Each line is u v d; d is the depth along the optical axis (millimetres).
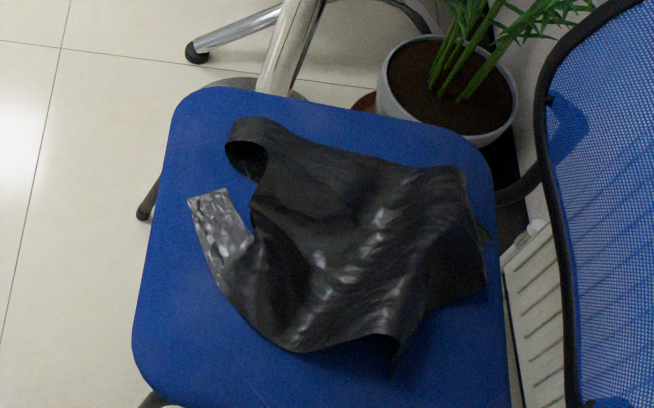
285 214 1010
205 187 1049
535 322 1168
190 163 1074
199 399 908
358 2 1841
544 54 1438
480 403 892
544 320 1145
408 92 1447
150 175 1589
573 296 885
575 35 928
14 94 1707
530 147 1443
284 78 1400
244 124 1072
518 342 1217
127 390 1353
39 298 1448
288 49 1341
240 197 1037
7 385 1361
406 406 889
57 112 1679
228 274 969
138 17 1824
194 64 1745
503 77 1467
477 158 1075
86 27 1810
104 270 1477
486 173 1064
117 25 1812
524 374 1188
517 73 1530
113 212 1544
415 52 1500
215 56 1757
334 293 957
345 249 991
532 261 1208
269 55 1387
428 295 932
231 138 1053
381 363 914
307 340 916
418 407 889
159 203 1054
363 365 914
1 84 1722
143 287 988
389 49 1761
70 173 1595
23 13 1836
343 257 985
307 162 1041
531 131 1447
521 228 1411
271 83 1421
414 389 899
